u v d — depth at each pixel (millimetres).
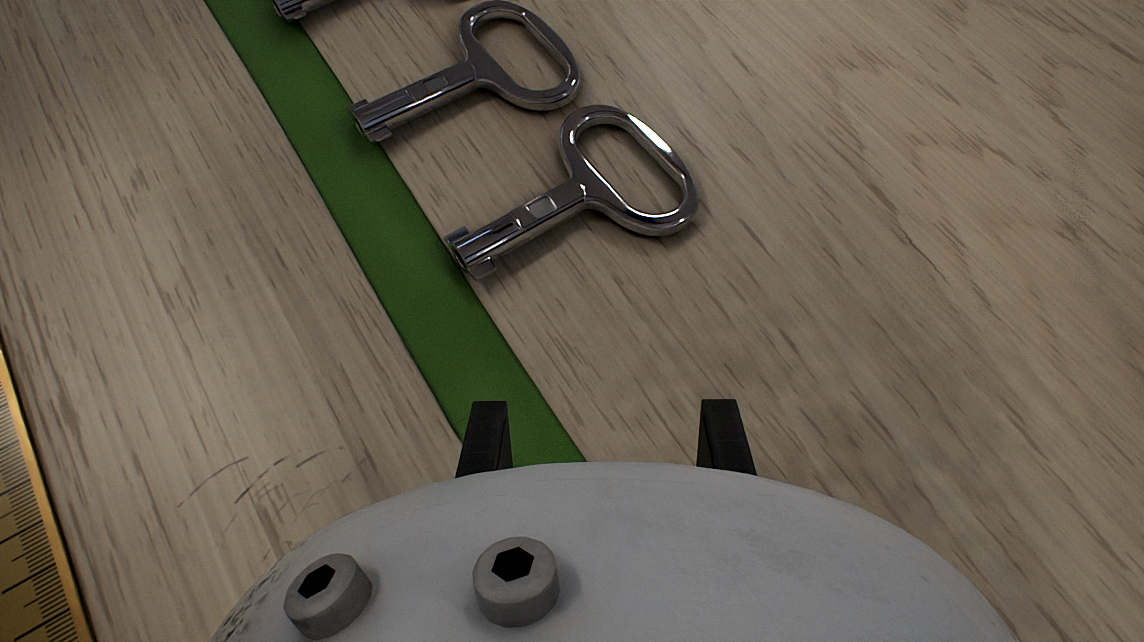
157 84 203
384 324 168
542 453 153
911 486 150
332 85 202
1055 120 196
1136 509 148
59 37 211
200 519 148
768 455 153
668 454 154
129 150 192
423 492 60
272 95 200
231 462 153
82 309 170
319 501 149
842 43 209
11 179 188
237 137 194
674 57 207
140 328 168
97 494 150
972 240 178
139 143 193
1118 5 216
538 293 172
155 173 188
